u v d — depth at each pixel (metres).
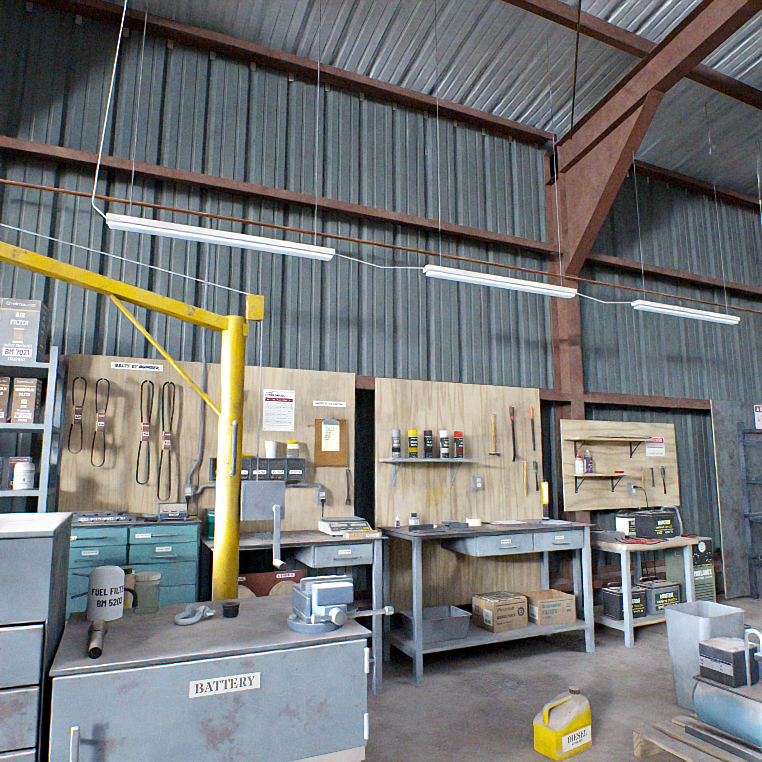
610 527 5.181
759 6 3.648
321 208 4.364
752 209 6.781
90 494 3.290
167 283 3.845
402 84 4.771
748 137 5.693
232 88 4.222
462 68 4.633
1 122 3.545
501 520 4.436
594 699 3.181
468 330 4.814
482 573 4.303
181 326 3.849
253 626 1.502
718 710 2.396
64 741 1.149
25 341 3.012
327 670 1.394
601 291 5.533
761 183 6.460
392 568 4.008
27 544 1.189
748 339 6.404
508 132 5.250
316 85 4.527
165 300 2.049
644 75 4.452
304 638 1.398
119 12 3.745
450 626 3.660
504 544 3.797
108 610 1.540
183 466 3.524
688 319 6.011
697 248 6.236
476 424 4.457
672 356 5.830
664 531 4.514
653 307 4.375
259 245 3.125
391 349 4.487
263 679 1.329
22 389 2.931
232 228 4.088
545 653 3.987
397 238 4.674
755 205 6.682
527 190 5.301
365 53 4.428
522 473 4.577
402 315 4.568
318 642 1.394
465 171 5.027
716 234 6.415
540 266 5.243
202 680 1.274
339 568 4.079
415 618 3.464
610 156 4.744
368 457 4.286
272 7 3.989
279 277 4.182
